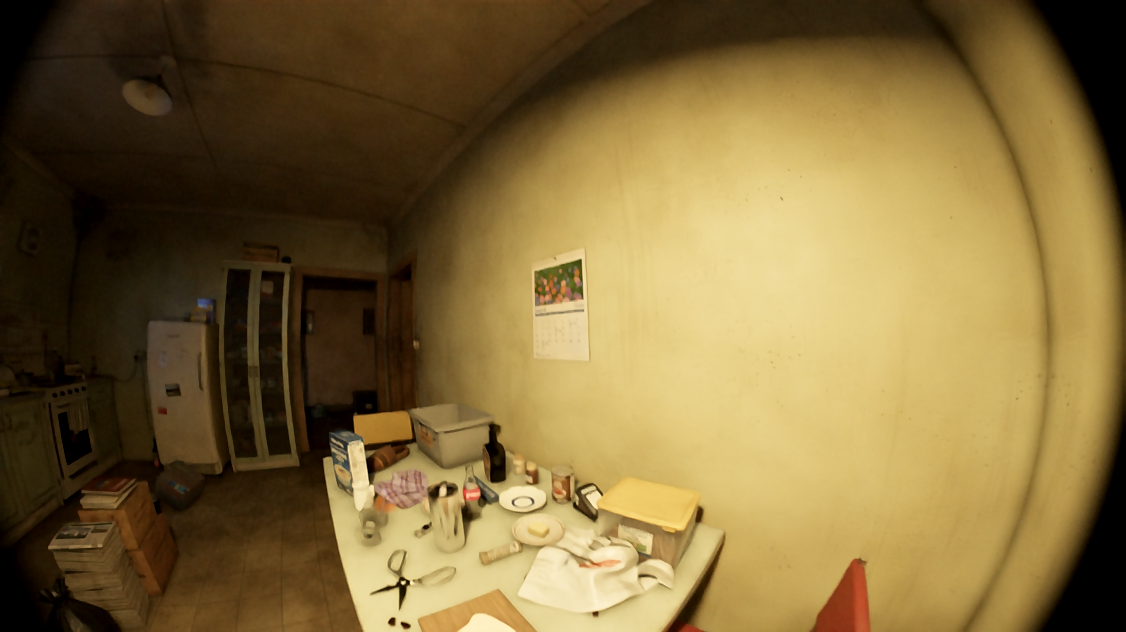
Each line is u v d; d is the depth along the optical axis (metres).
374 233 3.259
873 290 0.408
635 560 0.501
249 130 1.199
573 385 1.080
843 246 0.456
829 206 0.472
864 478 0.382
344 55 0.943
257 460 1.871
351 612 0.797
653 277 0.847
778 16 0.442
